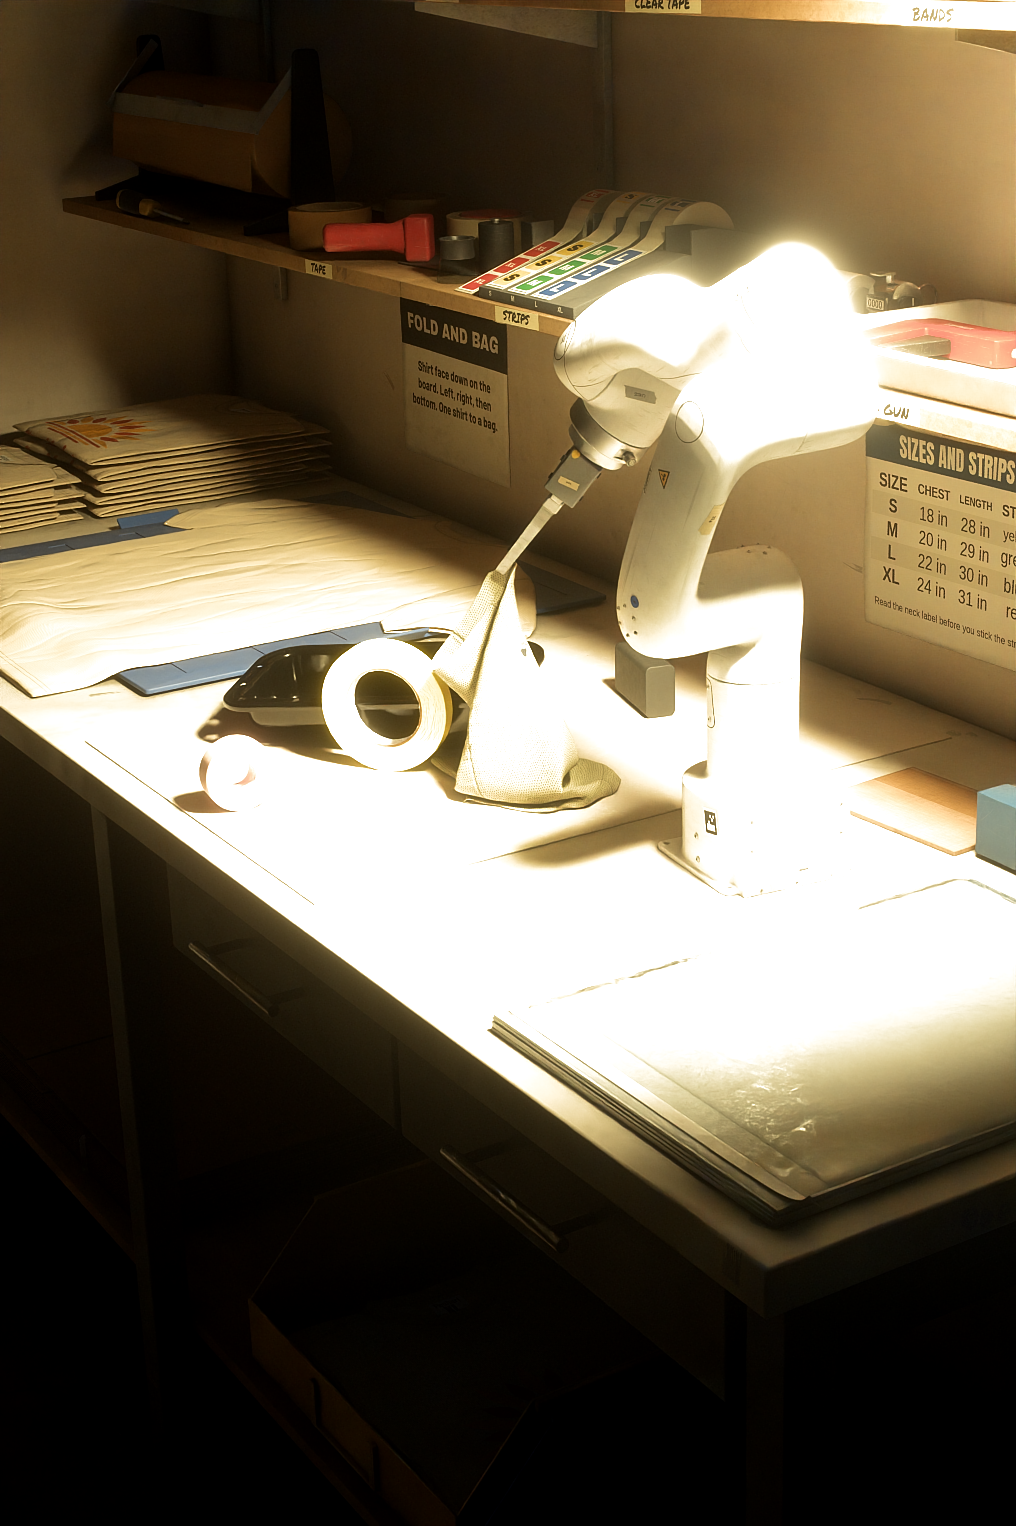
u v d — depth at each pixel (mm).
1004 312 2243
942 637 2471
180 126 3269
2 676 2698
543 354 3020
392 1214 2702
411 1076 1992
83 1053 3233
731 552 2026
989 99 2255
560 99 2869
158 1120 2640
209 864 2172
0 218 3554
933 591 2468
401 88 3185
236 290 3750
